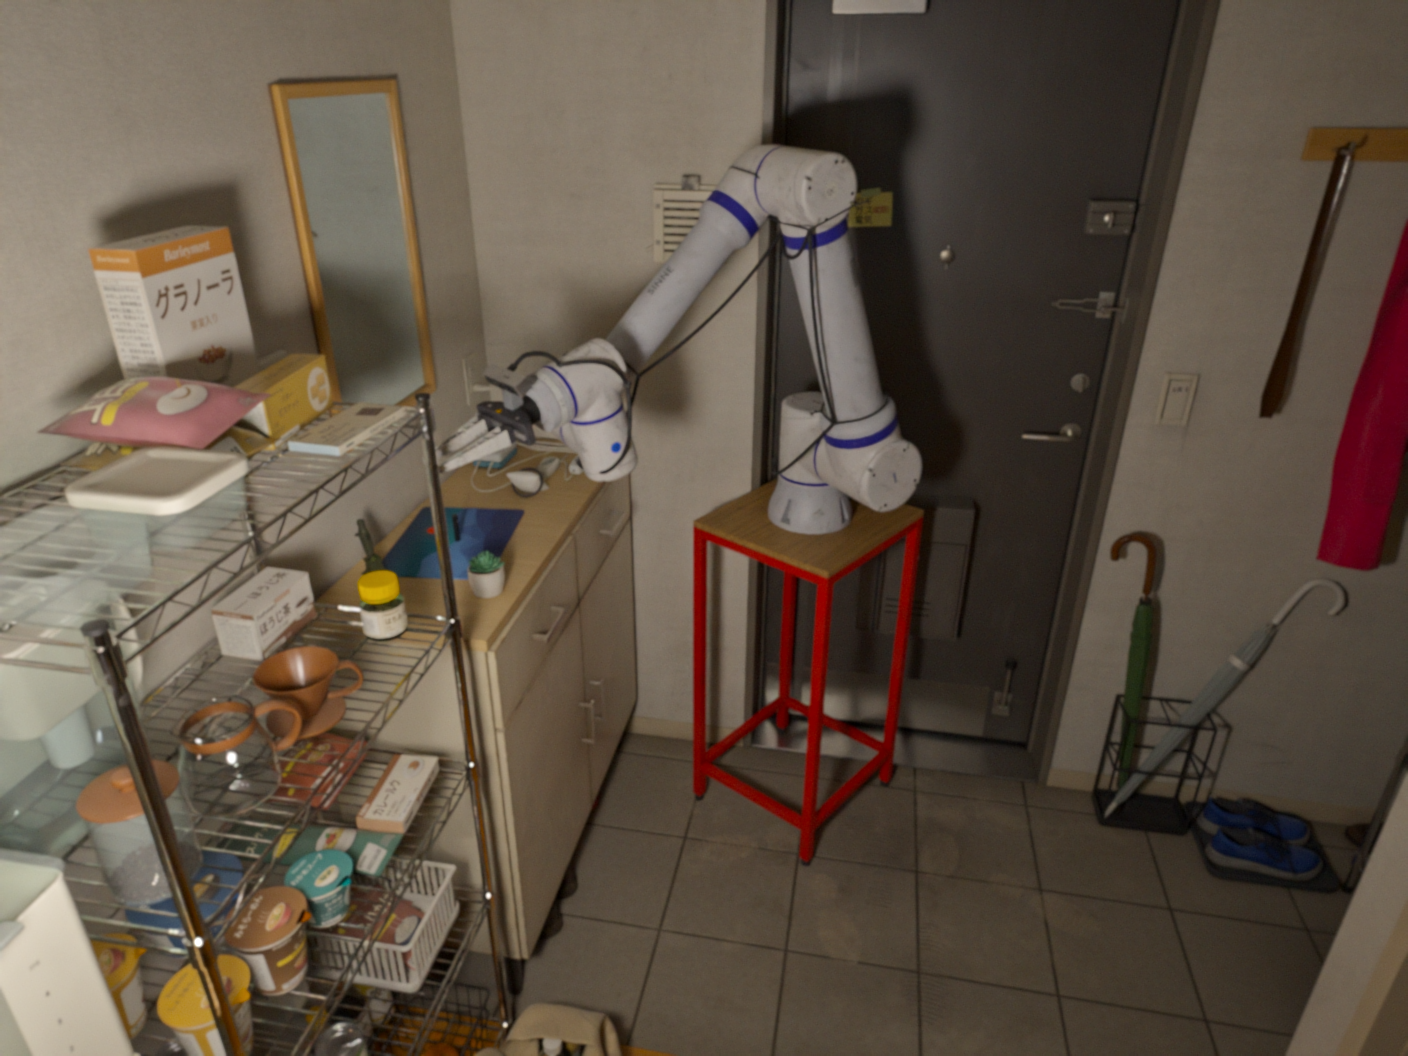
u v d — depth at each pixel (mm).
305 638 1709
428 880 1714
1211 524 2274
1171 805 2614
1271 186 1942
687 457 2456
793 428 2112
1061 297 2256
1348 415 2064
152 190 1292
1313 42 1824
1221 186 1958
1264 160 1924
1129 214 2112
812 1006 2065
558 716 2043
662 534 2572
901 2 2014
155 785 871
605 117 2124
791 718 2950
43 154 1124
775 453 2570
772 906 2305
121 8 1218
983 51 2064
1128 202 2105
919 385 2413
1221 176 1950
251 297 1510
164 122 1303
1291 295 2023
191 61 1343
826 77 2143
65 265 1166
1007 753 2806
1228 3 1822
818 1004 2069
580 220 2236
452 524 2020
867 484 1937
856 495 1982
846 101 2157
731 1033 2008
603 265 2274
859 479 1946
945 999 2082
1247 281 2027
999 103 2102
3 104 1070
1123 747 2482
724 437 2412
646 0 2005
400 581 1807
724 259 1773
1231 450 2189
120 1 1215
